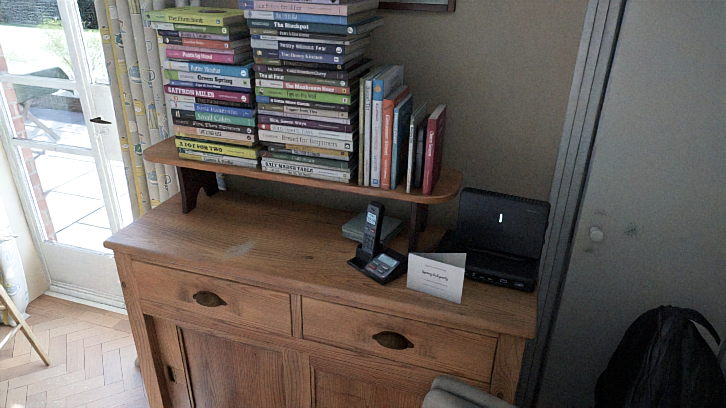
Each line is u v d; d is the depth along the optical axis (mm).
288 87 1390
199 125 1532
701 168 1430
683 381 1351
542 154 1577
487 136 1607
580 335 1745
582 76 1433
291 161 1490
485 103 1565
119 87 1798
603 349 1752
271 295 1446
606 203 1526
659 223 1521
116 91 1807
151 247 1521
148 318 1695
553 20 1413
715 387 1344
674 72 1337
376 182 1435
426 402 1018
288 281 1386
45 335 2589
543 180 1611
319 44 1308
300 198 1927
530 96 1516
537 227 1349
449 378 1057
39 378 2333
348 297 1342
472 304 1299
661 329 1367
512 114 1554
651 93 1370
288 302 1437
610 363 1514
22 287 2631
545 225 1339
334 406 1592
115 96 1815
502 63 1501
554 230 1652
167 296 1585
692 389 1340
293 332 1486
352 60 1393
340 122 1387
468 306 1292
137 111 1814
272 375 1662
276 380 1666
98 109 2273
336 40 1291
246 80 1414
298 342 1497
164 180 1922
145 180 1958
